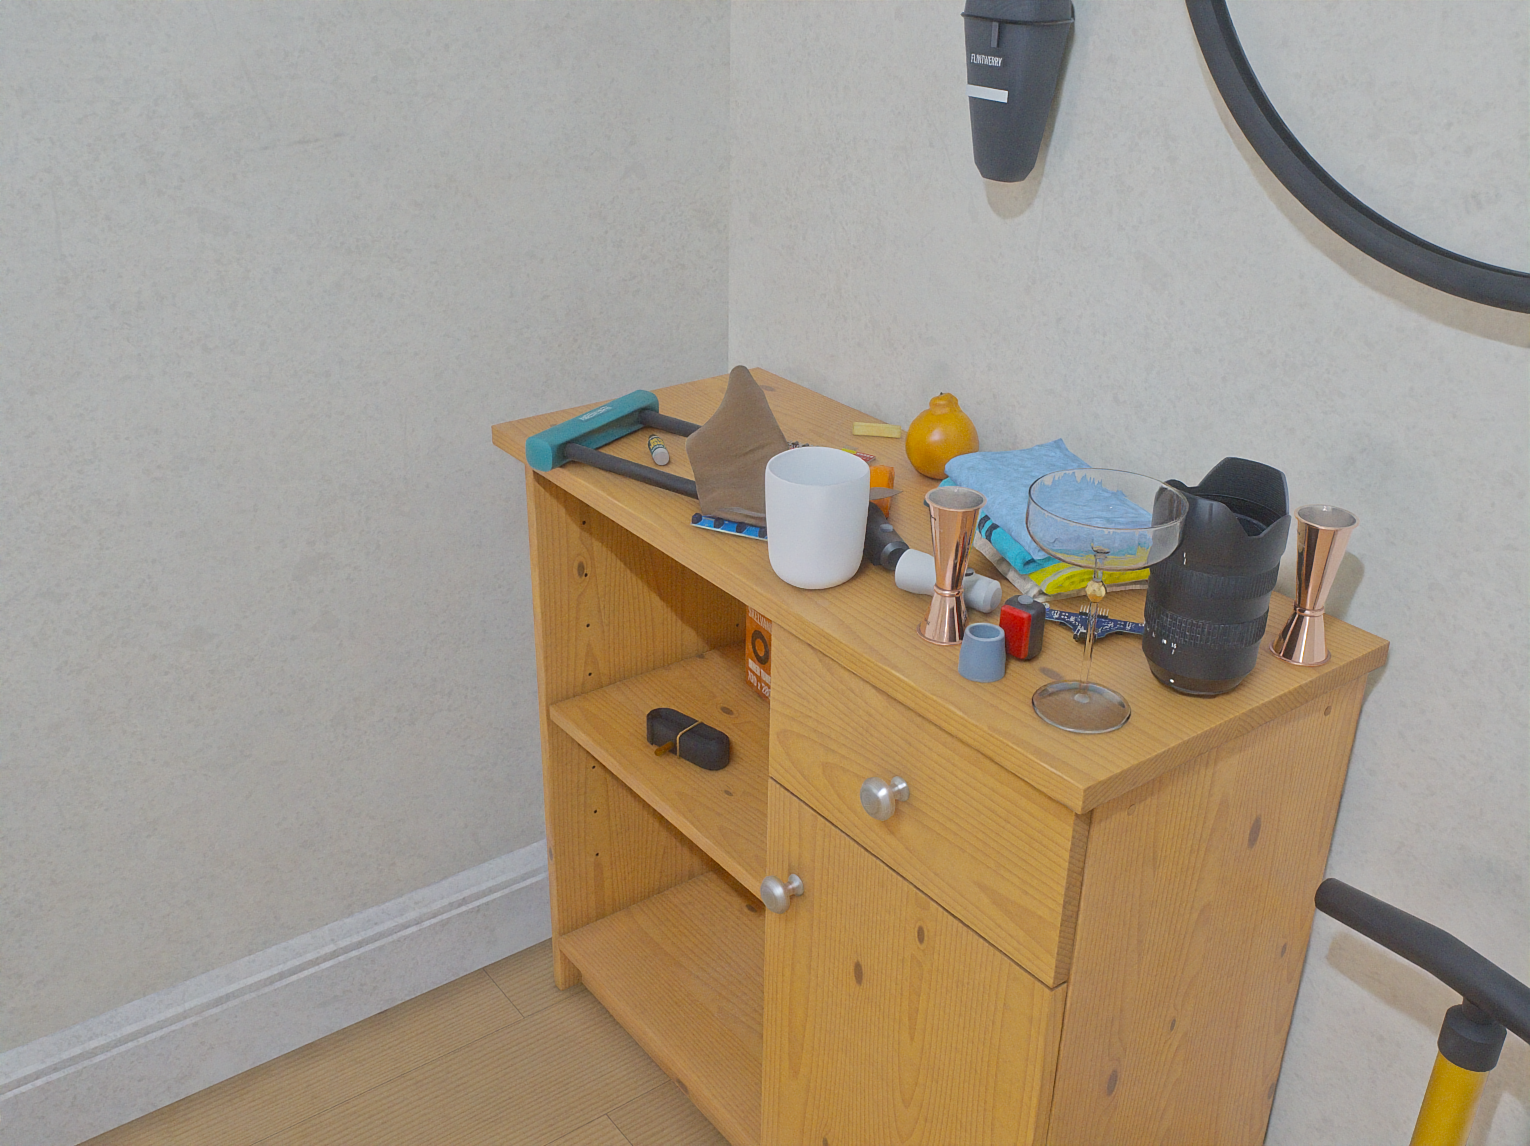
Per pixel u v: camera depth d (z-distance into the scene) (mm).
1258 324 1206
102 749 1526
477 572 1723
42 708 1473
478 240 1571
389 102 1460
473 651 1760
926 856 1147
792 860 1310
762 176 1683
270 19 1366
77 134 1304
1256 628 1042
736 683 1755
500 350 1635
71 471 1406
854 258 1590
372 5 1417
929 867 1148
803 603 1201
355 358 1537
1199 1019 1226
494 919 1911
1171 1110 1258
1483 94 1016
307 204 1448
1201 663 1048
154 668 1528
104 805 1550
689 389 1670
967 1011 1156
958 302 1479
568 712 1691
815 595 1214
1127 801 1031
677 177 1691
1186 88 1205
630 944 1840
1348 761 1244
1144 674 1105
